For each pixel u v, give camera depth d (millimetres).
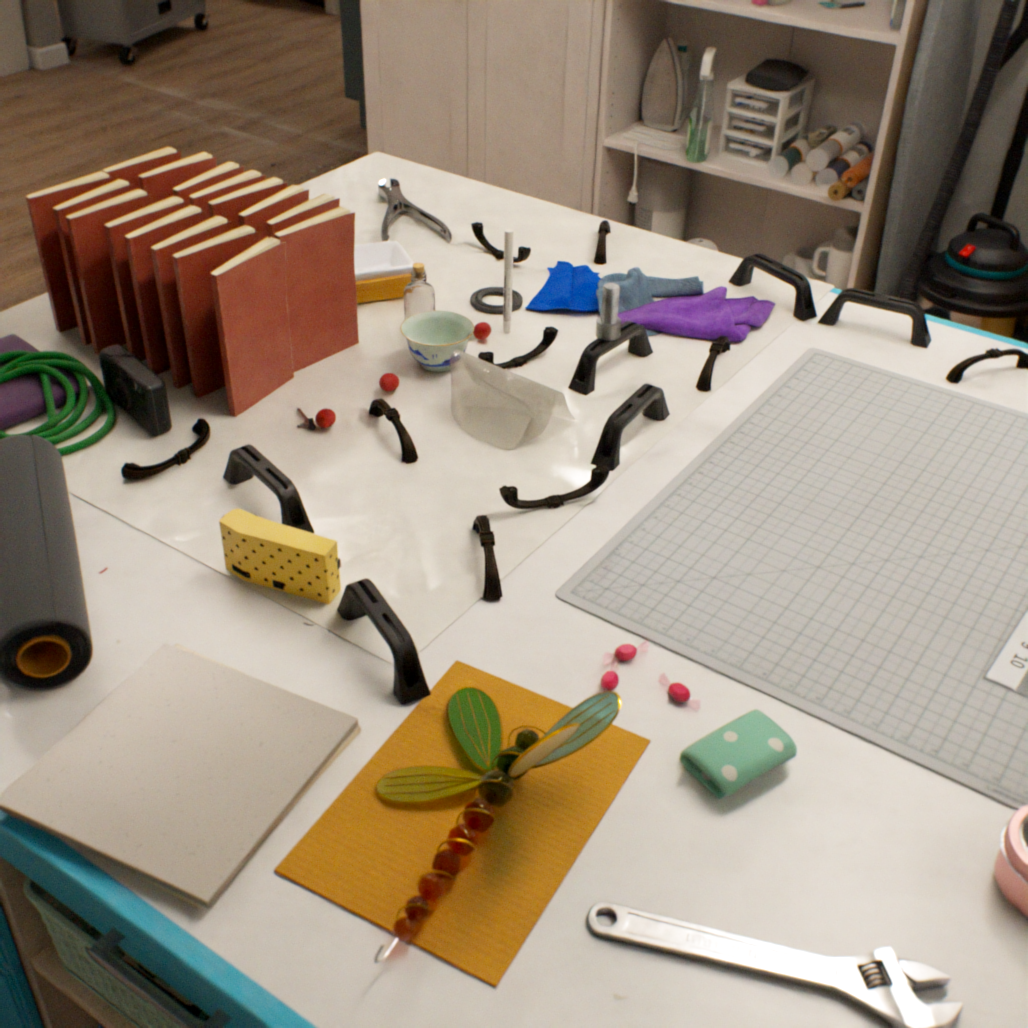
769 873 924
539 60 3336
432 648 1113
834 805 978
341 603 1137
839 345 1592
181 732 1003
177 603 1155
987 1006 843
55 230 1503
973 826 965
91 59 5376
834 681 1087
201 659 1072
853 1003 841
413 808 962
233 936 871
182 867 898
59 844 932
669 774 1000
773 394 1483
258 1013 825
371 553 1220
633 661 1106
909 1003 826
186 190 1504
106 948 1045
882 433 1418
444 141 3660
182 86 5125
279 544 1134
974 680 1093
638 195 3604
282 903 893
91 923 1120
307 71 5332
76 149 4520
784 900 906
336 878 908
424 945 865
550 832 946
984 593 1190
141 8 5326
